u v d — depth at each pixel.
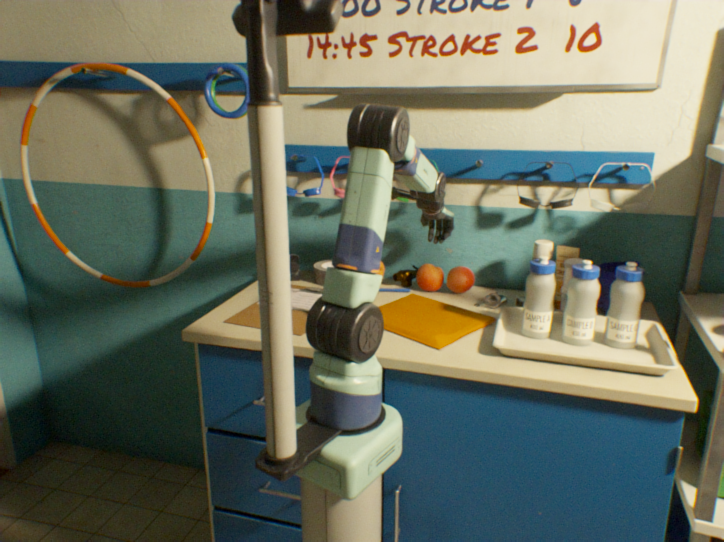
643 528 1.250
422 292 1.699
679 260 1.579
